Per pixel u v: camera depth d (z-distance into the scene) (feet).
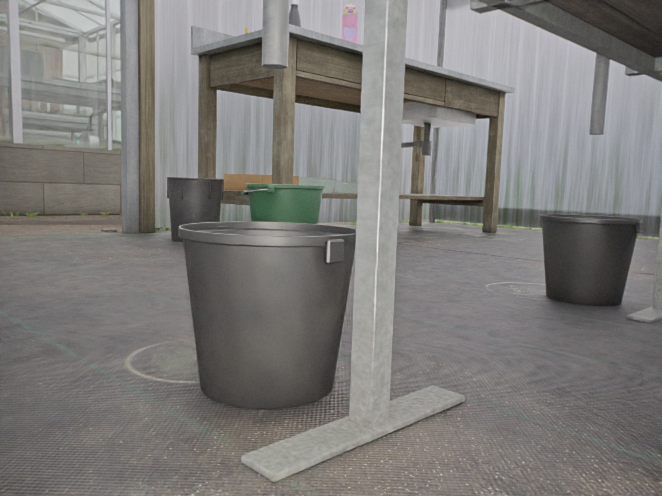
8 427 1.976
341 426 1.999
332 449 1.824
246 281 2.080
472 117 11.619
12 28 11.685
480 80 10.688
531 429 2.097
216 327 2.169
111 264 5.732
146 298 4.158
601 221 4.283
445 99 10.242
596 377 2.719
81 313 3.641
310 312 2.159
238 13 10.204
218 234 2.060
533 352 3.100
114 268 5.486
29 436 1.912
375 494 1.618
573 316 4.041
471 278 5.608
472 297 4.619
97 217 12.417
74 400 2.227
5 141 11.866
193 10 9.598
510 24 12.973
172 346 2.983
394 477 1.716
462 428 2.083
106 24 13.030
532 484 1.706
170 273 5.301
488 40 13.373
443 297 4.576
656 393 2.532
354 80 8.616
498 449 1.926
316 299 2.162
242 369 2.161
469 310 4.118
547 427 2.121
